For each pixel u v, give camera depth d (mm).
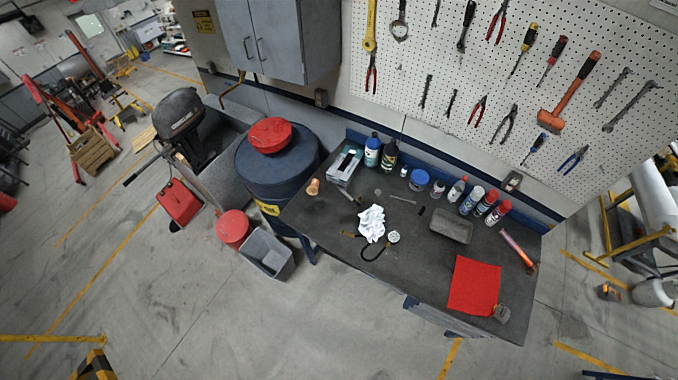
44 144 3043
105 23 4273
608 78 463
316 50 894
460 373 1346
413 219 1178
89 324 1349
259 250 1831
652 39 324
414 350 1490
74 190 2297
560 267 1785
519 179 954
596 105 540
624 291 1526
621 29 362
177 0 1293
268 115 1872
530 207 1059
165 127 1300
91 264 1703
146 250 1880
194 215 2121
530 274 949
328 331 1594
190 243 1971
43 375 1001
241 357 1422
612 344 1254
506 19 560
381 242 1107
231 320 1593
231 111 1860
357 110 1318
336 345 1529
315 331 1591
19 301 1313
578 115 615
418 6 699
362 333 1587
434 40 774
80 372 1040
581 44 460
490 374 1308
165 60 4925
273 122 1418
